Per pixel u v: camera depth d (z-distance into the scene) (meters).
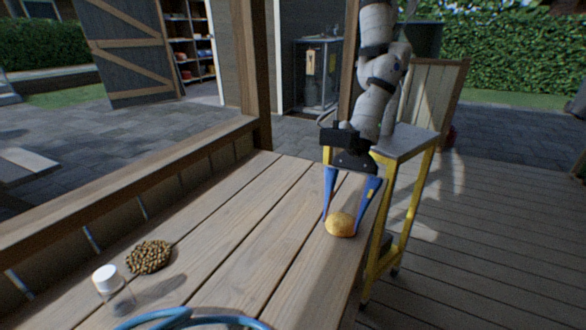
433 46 2.730
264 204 0.694
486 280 1.466
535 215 1.957
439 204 2.080
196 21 6.394
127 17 4.005
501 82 5.463
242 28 0.860
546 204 2.078
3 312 0.462
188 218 0.646
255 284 0.482
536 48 4.958
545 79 5.170
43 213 0.494
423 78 2.641
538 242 1.716
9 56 6.050
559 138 3.244
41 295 0.464
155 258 0.511
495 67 5.370
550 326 1.243
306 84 4.281
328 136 0.482
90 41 3.828
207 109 4.406
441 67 2.528
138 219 0.664
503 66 5.309
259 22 0.869
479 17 5.109
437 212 1.991
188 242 0.575
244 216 0.651
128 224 0.642
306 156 2.838
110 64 4.102
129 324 0.408
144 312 0.436
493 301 1.356
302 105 4.484
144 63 4.399
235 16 0.852
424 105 2.751
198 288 0.480
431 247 1.682
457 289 1.418
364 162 0.569
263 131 1.049
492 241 1.726
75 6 3.604
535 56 5.083
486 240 1.734
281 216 0.651
